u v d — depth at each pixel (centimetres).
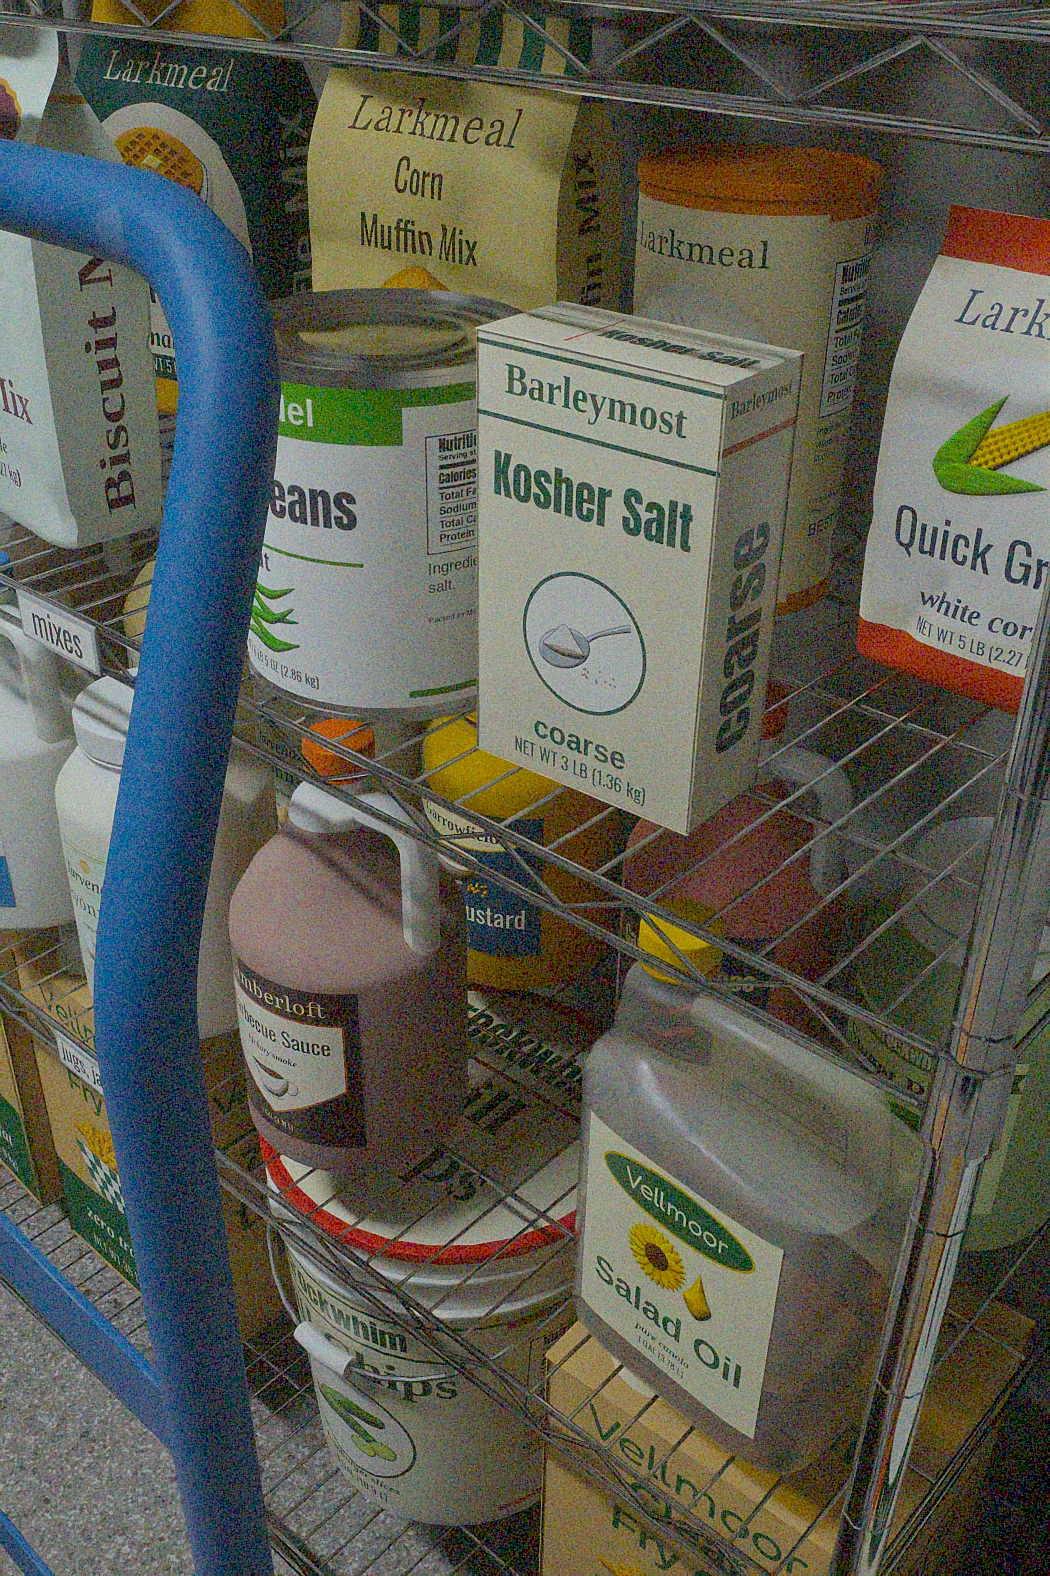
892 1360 63.6
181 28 103.7
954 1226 58.8
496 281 88.9
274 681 77.4
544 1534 108.1
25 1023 117.2
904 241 93.4
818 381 79.8
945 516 75.3
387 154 90.6
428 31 89.1
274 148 102.2
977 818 93.2
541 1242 105.3
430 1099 99.5
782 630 111.7
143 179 38.0
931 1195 58.3
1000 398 71.0
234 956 95.7
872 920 93.5
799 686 81.0
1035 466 71.0
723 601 62.4
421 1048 96.6
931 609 78.4
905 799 110.2
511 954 114.5
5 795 115.2
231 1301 41.5
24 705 115.4
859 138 92.7
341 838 92.1
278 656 76.2
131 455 93.2
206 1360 41.5
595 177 88.1
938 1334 62.7
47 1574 72.9
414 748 122.7
